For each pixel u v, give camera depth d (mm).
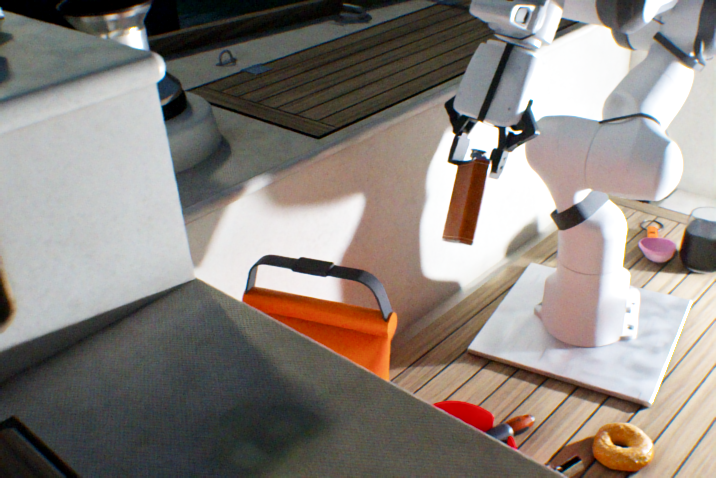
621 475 1145
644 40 1399
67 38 786
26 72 694
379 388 686
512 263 1658
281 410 668
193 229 1028
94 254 752
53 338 747
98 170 728
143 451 635
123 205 760
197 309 805
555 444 1205
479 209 1029
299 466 612
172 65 1537
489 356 1384
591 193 1310
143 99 741
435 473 599
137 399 690
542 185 1721
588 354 1368
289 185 1135
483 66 1049
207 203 1022
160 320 792
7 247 685
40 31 816
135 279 797
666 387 1303
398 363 1392
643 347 1377
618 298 1361
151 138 760
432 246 1467
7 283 686
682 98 1356
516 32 1020
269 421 656
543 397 1297
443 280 1534
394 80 1392
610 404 1275
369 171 1261
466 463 606
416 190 1374
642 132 1215
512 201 1643
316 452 624
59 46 762
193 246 1036
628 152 1198
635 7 1018
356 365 716
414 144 1329
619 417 1248
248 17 1686
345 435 639
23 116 648
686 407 1259
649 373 1317
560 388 1313
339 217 1241
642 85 1313
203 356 738
